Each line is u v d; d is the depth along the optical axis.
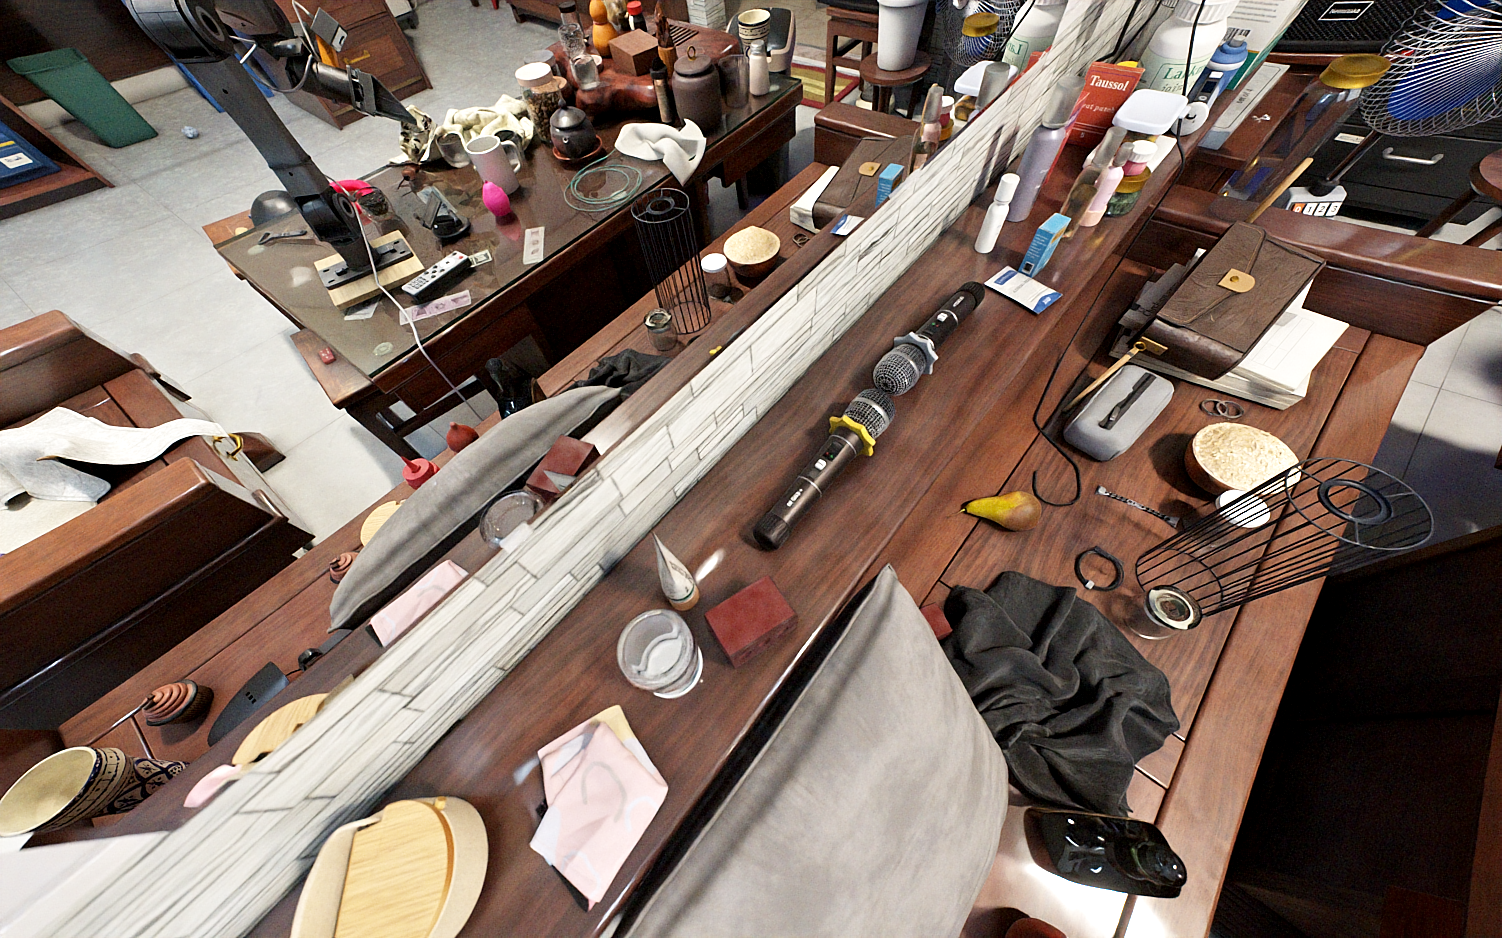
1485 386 1.479
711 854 0.441
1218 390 1.055
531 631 0.527
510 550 0.433
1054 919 0.670
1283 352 1.013
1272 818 0.939
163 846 0.341
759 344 0.572
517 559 0.446
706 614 0.493
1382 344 1.085
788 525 0.557
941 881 0.515
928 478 0.612
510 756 0.490
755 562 0.571
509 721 0.505
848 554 0.570
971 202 0.877
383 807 0.477
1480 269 1.003
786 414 0.672
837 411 0.670
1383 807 0.808
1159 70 0.829
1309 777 0.928
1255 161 1.255
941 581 0.892
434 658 0.434
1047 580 0.881
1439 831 0.740
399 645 0.394
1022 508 0.880
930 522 0.947
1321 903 0.792
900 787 0.476
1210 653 0.813
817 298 0.622
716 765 0.475
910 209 0.696
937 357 0.649
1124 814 0.707
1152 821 0.714
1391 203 1.741
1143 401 0.963
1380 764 0.847
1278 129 1.808
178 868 0.359
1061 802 0.712
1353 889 0.779
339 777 0.426
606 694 0.511
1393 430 1.429
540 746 0.492
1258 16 0.904
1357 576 1.109
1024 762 0.747
